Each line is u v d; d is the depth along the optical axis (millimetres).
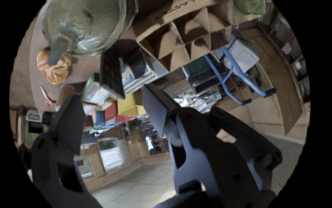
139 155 4498
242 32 857
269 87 1119
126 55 267
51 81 150
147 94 62
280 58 447
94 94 334
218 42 216
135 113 1224
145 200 1259
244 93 2608
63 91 228
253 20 539
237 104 2895
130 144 4335
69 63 173
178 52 284
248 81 251
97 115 1165
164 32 225
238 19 181
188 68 835
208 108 2834
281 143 577
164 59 307
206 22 135
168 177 2285
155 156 4113
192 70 811
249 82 249
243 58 534
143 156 4421
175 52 289
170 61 294
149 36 234
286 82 410
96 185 1730
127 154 3686
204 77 712
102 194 1376
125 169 3249
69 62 167
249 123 2500
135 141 4782
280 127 791
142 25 156
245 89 2442
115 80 184
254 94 1937
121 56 268
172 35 209
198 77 734
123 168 3196
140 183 2187
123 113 1014
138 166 3967
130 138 4558
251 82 242
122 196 1422
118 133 4006
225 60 696
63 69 157
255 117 2151
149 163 4166
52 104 274
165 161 3843
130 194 1543
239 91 2906
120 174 2878
